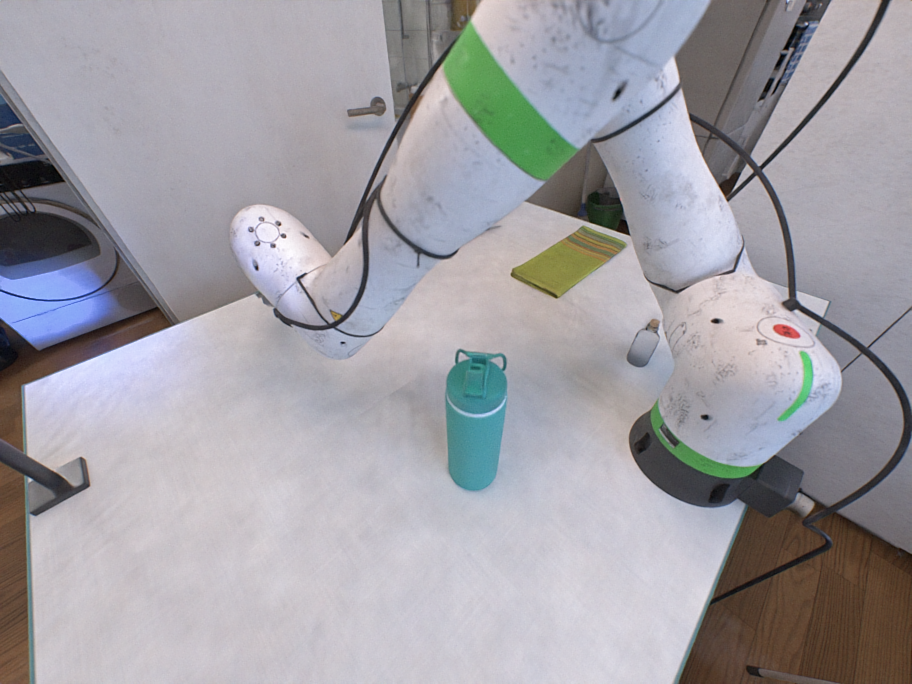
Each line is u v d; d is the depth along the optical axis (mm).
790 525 1142
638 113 376
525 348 713
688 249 450
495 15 219
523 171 267
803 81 745
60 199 1590
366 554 439
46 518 477
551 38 207
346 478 513
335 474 517
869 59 676
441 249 341
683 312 458
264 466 528
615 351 703
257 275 445
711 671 889
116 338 1876
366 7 952
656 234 457
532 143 248
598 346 714
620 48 206
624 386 635
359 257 370
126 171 849
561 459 530
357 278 380
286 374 668
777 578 1035
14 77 689
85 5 693
